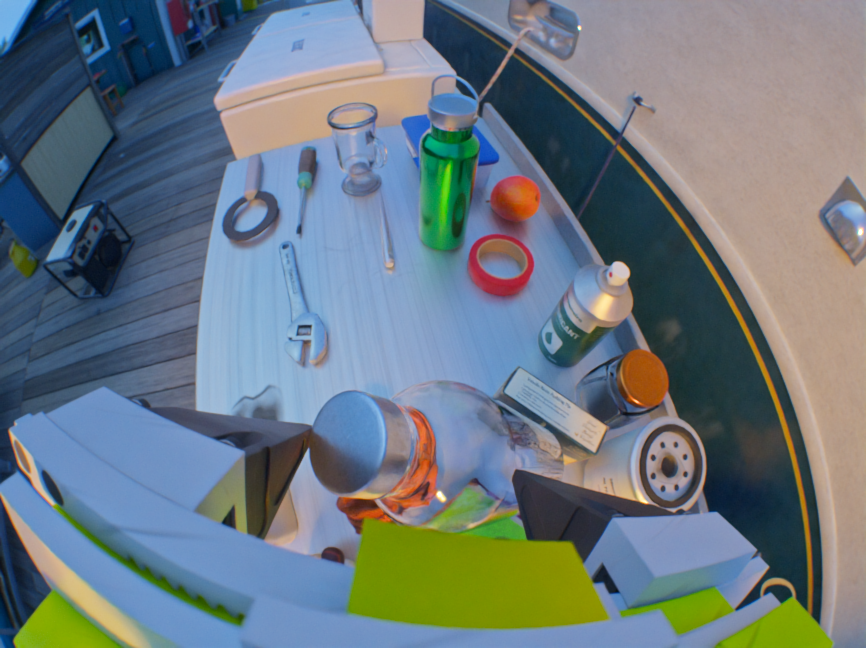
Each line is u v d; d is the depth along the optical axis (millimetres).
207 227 1644
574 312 321
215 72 2965
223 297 435
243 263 463
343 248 480
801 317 387
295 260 459
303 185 524
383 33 790
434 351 414
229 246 478
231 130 658
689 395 735
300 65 635
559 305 354
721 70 381
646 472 241
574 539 75
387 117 780
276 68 635
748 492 524
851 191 215
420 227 468
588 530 70
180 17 2628
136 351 1277
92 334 1292
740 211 484
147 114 2559
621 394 301
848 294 271
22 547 568
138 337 1312
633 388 294
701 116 489
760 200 426
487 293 456
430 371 403
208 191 1794
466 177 371
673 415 345
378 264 470
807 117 248
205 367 386
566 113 949
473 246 460
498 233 507
